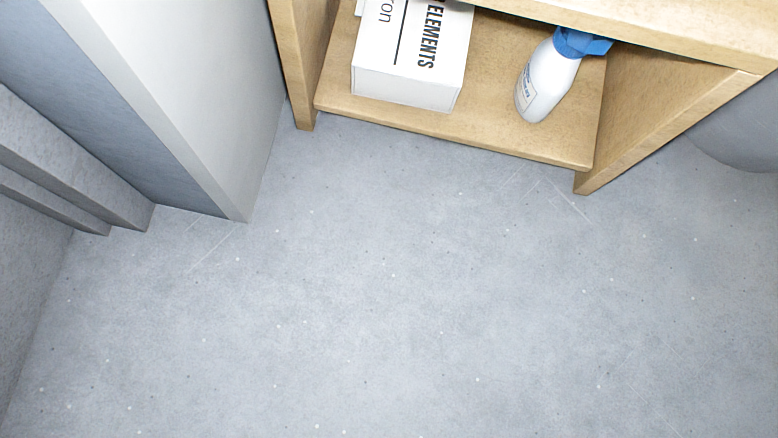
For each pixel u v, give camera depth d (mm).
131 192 523
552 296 603
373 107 574
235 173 495
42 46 269
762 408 596
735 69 364
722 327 612
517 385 578
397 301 586
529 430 569
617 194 636
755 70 357
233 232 587
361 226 601
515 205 622
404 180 617
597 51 436
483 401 571
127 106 324
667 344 602
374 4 534
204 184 464
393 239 601
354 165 616
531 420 571
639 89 509
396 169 619
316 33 509
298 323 572
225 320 566
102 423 535
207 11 349
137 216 548
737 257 632
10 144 345
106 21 241
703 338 607
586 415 577
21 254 490
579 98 598
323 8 515
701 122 621
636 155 507
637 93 512
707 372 599
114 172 484
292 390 557
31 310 524
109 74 284
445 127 577
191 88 352
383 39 526
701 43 343
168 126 343
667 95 452
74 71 290
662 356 599
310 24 473
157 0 282
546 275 607
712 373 599
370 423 557
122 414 538
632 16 340
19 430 527
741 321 615
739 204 647
